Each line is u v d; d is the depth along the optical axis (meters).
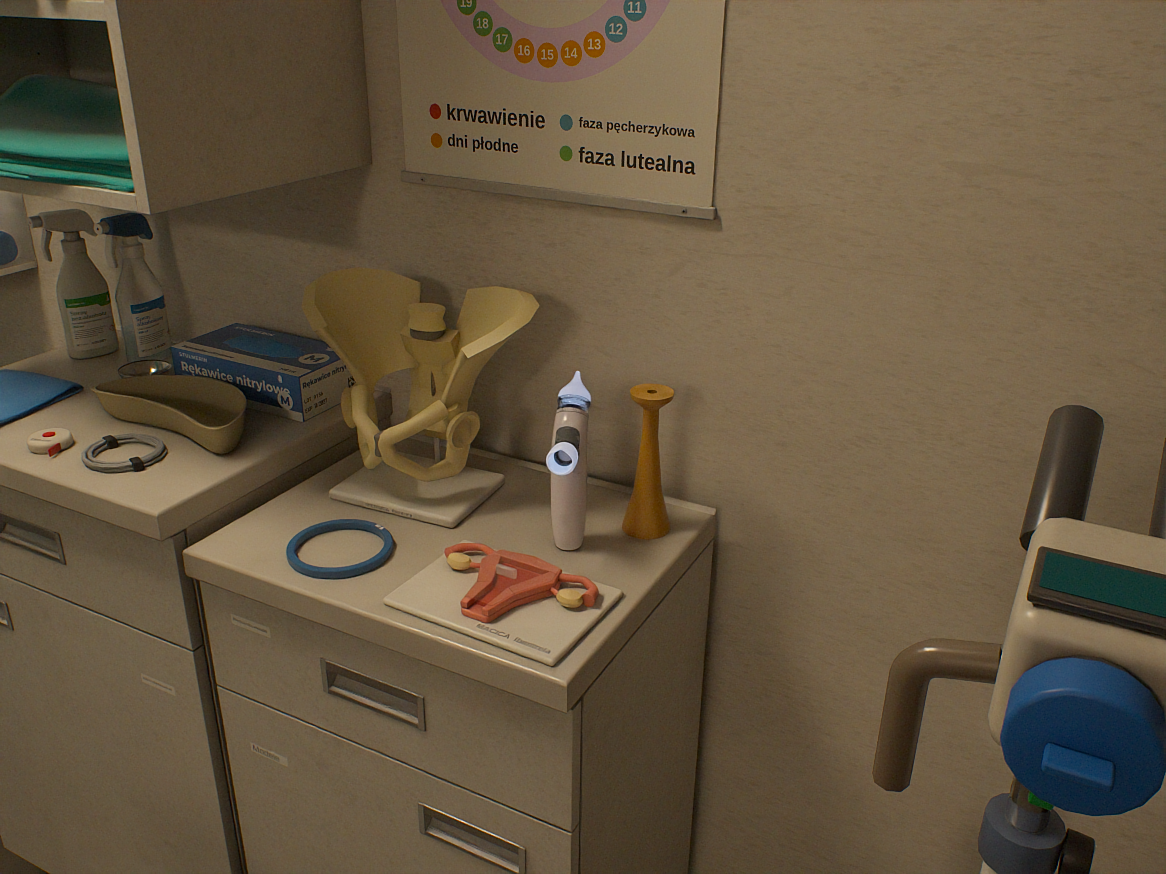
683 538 1.203
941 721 1.246
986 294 1.042
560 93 1.178
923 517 1.161
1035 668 0.466
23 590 1.376
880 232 1.069
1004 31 0.950
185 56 1.052
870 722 1.295
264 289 1.520
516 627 1.022
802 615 1.285
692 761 1.405
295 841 1.304
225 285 1.556
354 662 1.116
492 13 1.182
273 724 1.232
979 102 0.981
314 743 1.207
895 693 0.576
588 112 1.170
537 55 1.174
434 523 1.222
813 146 1.069
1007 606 1.153
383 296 1.284
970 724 1.229
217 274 1.555
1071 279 0.999
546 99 1.189
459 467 1.236
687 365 1.233
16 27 1.437
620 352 1.270
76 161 1.123
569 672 0.971
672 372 1.246
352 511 1.251
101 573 1.270
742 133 1.099
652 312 1.229
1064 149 0.962
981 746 1.233
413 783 1.145
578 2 1.129
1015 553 1.126
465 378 1.183
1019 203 0.997
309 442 1.339
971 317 1.057
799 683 1.325
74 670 1.390
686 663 1.283
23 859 1.826
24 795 1.608
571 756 1.010
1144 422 1.015
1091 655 0.462
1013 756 0.460
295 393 1.356
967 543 1.148
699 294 1.191
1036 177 0.981
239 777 1.312
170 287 1.615
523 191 1.243
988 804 0.878
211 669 1.272
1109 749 0.437
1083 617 0.469
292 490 1.299
